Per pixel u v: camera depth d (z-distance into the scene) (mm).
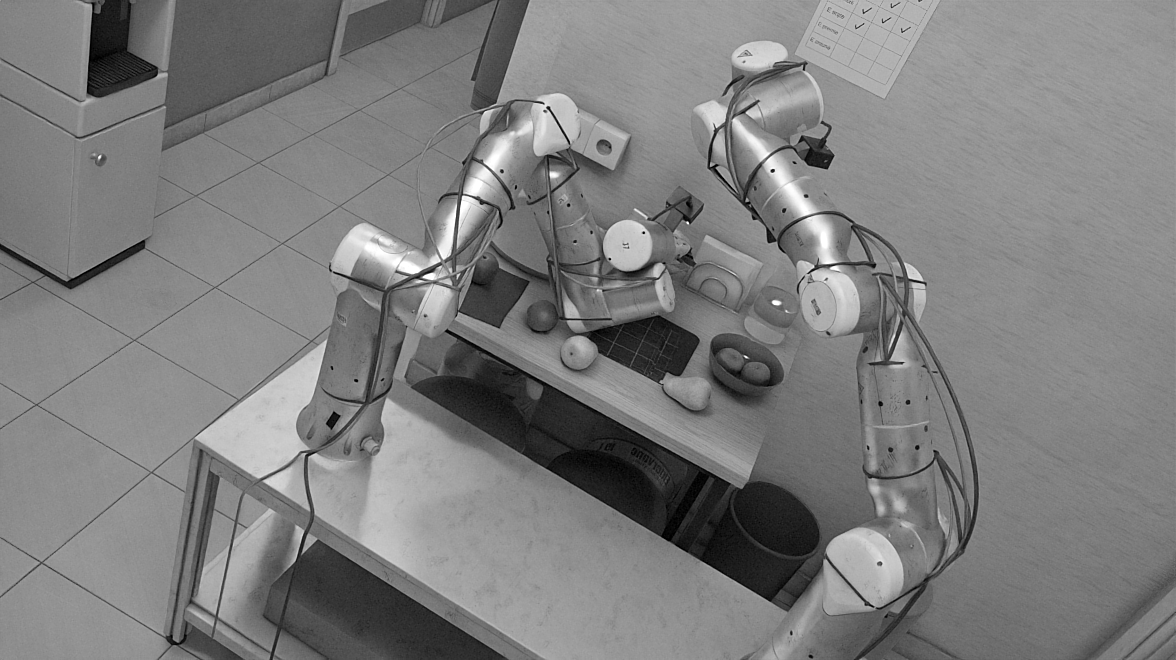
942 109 2067
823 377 2454
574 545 1839
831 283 1465
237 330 2835
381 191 3651
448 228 1636
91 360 2563
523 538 1809
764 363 2170
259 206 3322
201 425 2527
